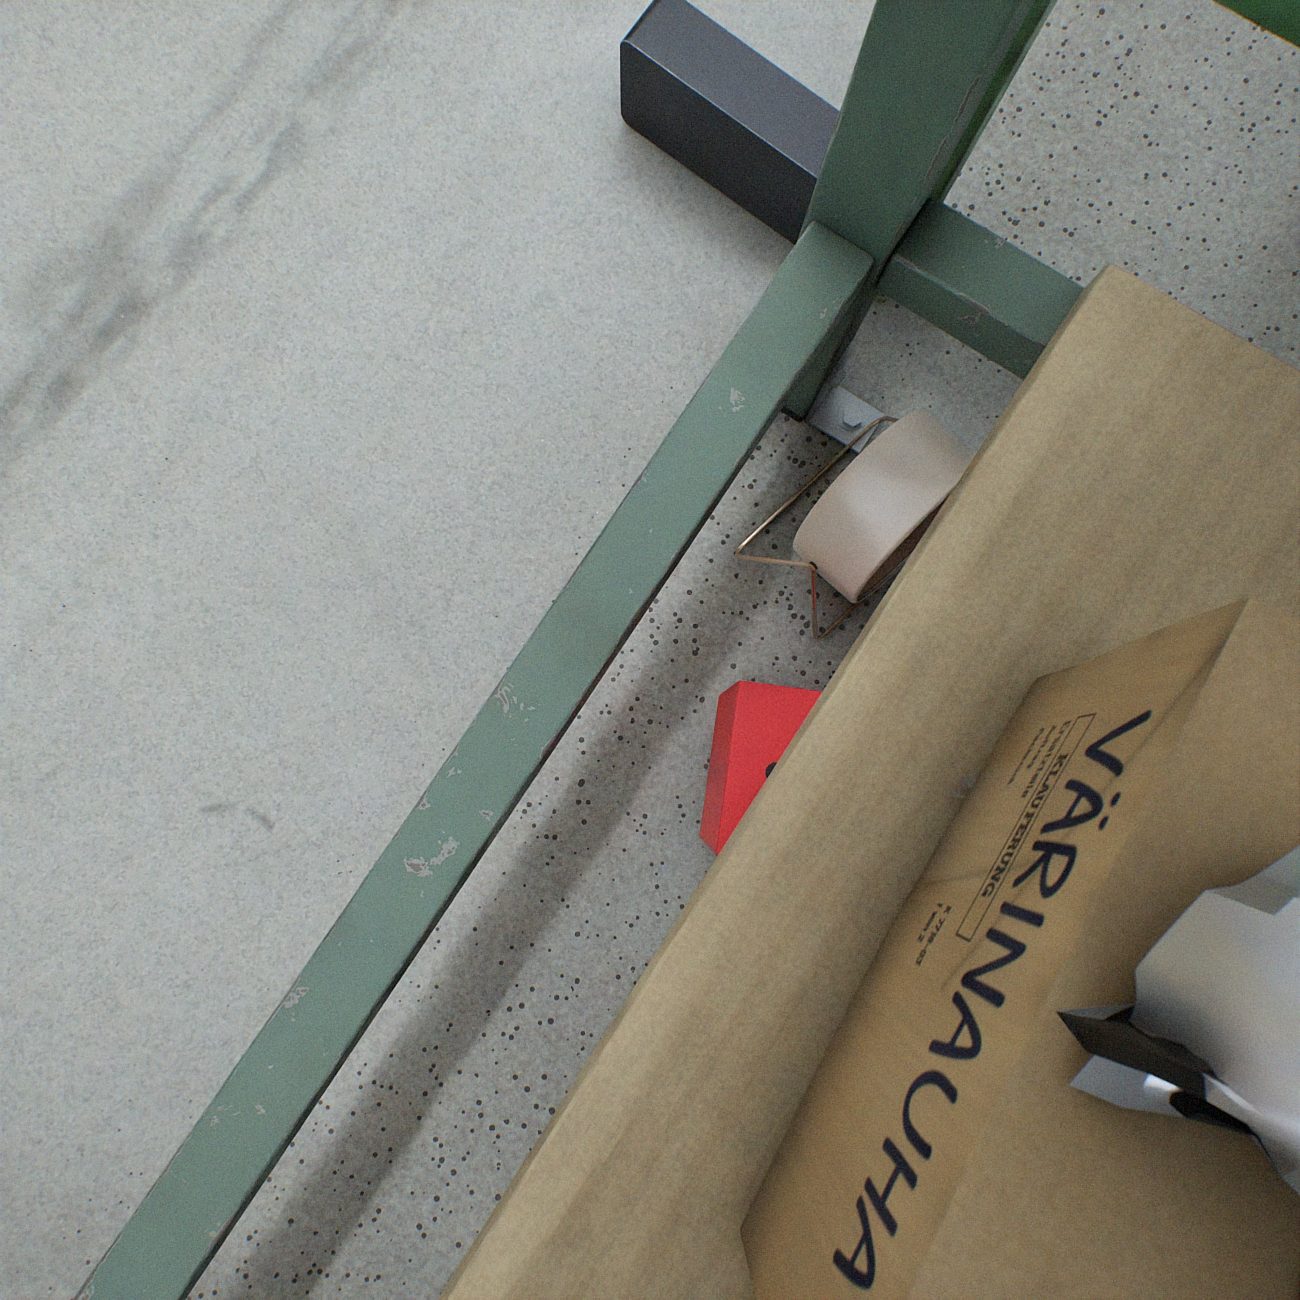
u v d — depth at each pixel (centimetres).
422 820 37.8
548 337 60.6
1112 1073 21.9
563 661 38.5
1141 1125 22.4
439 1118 55.5
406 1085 55.7
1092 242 61.6
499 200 61.6
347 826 57.3
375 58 62.5
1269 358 37.8
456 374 60.3
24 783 57.4
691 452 39.5
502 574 59.0
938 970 28.5
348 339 60.5
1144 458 37.4
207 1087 55.6
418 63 62.5
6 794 57.3
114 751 57.6
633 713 58.1
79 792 57.4
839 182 37.8
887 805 35.9
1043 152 62.2
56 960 56.3
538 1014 56.2
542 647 38.6
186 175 61.5
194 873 56.9
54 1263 54.7
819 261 40.4
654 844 57.3
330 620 58.6
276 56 62.4
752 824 35.7
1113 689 28.0
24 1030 55.9
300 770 57.6
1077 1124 22.4
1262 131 62.4
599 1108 34.6
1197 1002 19.6
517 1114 55.6
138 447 59.6
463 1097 55.7
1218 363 37.8
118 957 56.4
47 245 61.0
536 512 59.4
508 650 58.5
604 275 61.1
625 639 40.3
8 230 61.0
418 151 61.9
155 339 60.4
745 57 55.1
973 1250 22.2
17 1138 55.3
